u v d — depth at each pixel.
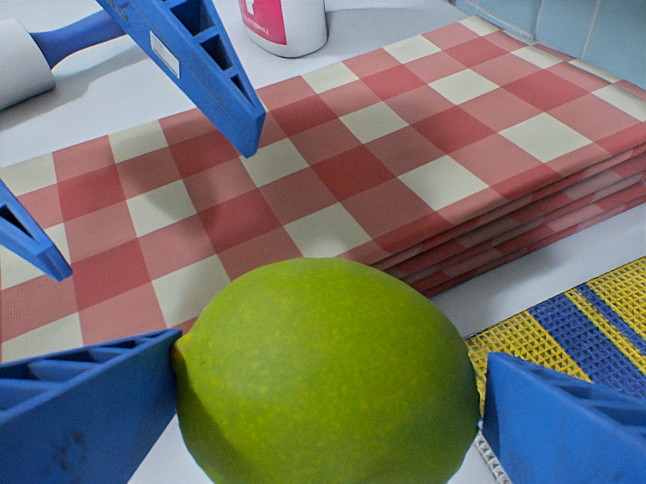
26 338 0.181
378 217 0.205
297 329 0.097
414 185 0.216
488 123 0.242
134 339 0.106
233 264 0.195
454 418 0.100
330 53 0.391
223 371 0.097
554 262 0.229
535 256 0.232
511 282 0.224
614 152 0.221
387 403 0.093
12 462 0.057
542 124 0.235
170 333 0.114
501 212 0.212
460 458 0.105
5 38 0.352
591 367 0.167
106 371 0.080
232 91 0.129
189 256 0.202
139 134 0.264
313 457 0.091
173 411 0.118
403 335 0.100
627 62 0.386
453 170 0.220
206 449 0.098
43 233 0.106
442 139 0.238
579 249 0.233
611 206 0.235
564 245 0.235
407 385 0.096
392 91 0.272
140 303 0.187
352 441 0.091
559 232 0.233
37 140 0.345
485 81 0.268
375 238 0.197
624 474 0.065
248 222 0.212
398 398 0.094
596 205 0.233
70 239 0.217
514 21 0.482
